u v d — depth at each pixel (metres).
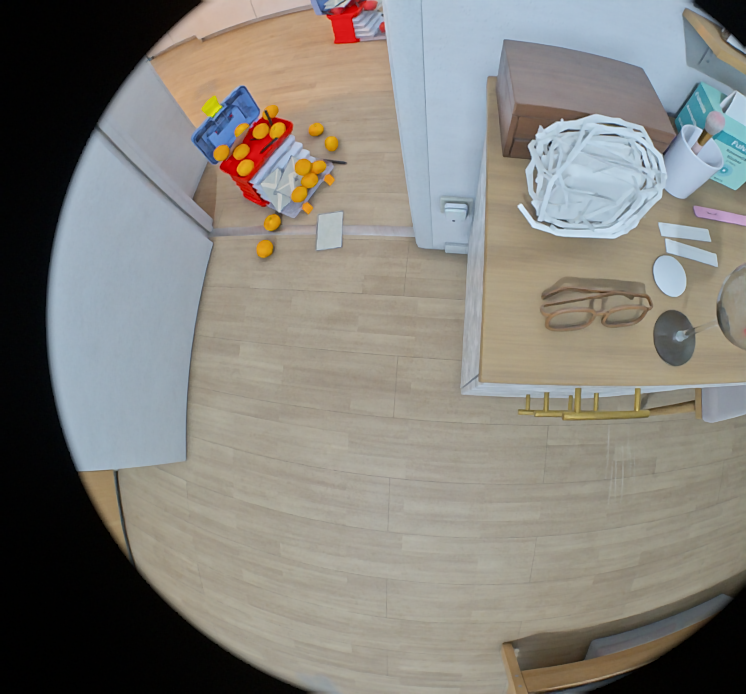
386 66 1.449
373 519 1.018
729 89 0.366
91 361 0.583
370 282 1.193
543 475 1.060
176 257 0.987
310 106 1.385
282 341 1.143
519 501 1.040
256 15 1.560
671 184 0.418
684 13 0.259
